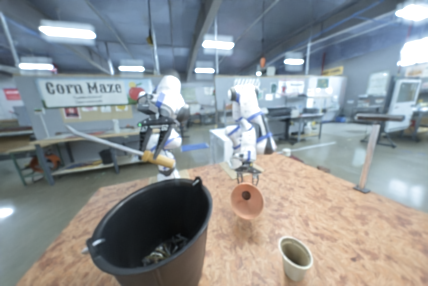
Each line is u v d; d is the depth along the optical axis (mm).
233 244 521
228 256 481
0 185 2575
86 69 8163
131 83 3043
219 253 492
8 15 3042
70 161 3022
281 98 4381
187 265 312
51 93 2674
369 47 6486
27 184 2554
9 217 1729
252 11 4150
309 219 613
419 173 2185
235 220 630
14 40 5007
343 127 6105
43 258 510
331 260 451
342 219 603
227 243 526
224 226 602
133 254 431
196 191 510
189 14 4175
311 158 2993
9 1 3069
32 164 2558
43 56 6293
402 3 3251
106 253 316
